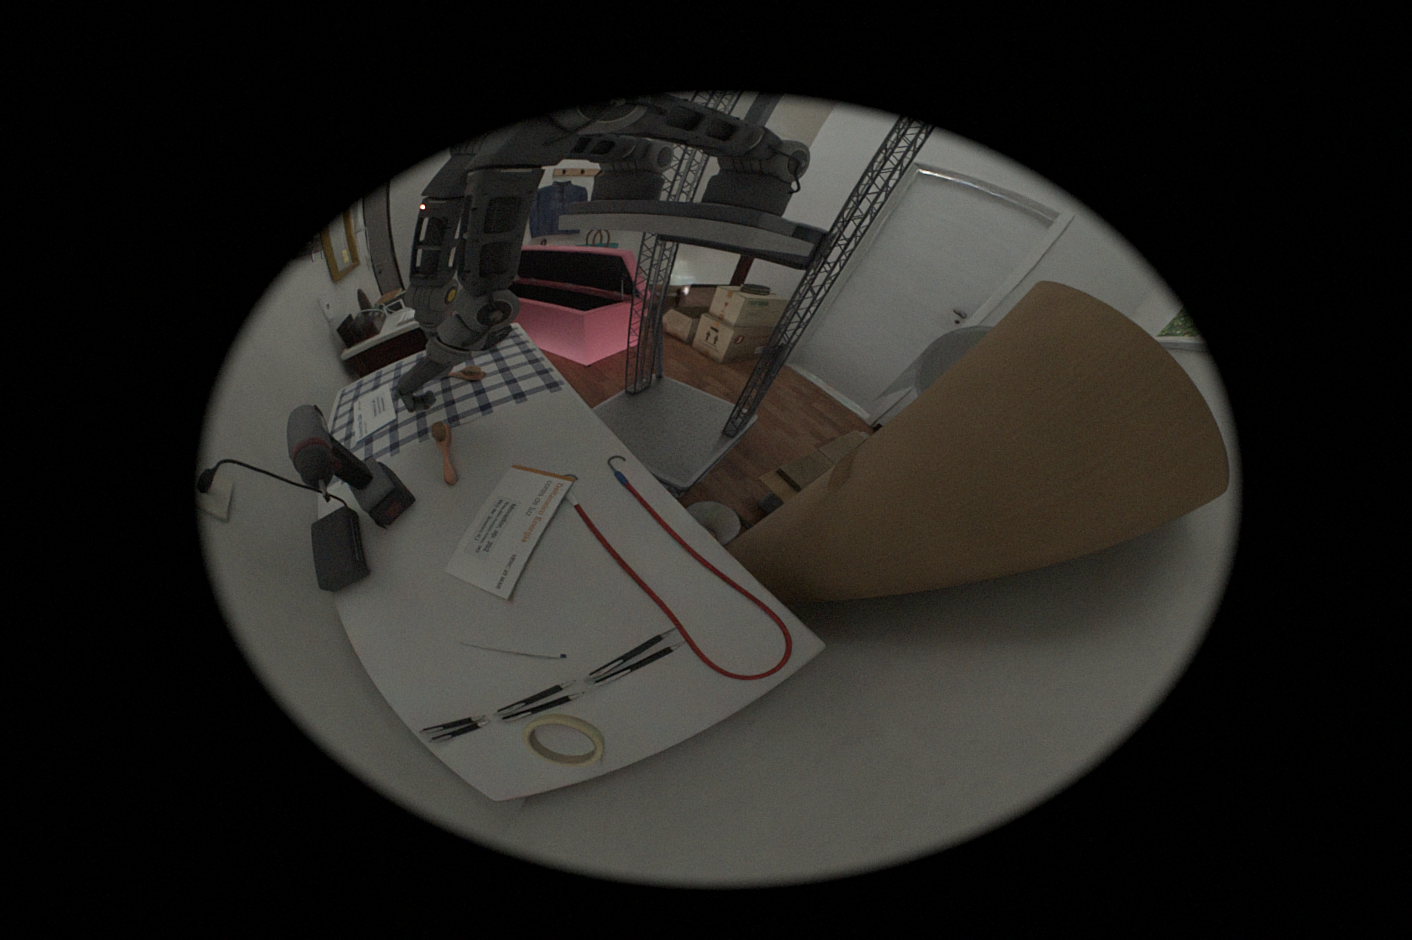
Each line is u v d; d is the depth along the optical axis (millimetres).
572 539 353
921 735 125
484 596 280
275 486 138
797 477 983
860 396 1895
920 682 203
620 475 409
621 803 131
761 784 138
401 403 387
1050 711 60
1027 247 403
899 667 254
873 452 281
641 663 279
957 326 1075
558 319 1282
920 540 226
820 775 127
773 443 1539
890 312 1305
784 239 326
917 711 161
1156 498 53
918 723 143
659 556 369
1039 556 147
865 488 279
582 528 364
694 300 2602
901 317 1281
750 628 339
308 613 121
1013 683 116
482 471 369
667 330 1996
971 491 171
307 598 135
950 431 181
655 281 727
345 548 204
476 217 84
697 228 279
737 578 374
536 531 333
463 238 115
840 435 1718
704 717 256
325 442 136
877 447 277
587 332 1327
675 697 267
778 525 477
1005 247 495
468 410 418
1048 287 72
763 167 155
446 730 145
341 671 109
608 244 1623
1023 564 165
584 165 650
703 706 266
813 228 380
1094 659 68
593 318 1265
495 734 171
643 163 170
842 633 446
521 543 321
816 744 182
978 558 188
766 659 318
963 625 250
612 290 1407
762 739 231
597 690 252
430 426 381
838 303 1494
